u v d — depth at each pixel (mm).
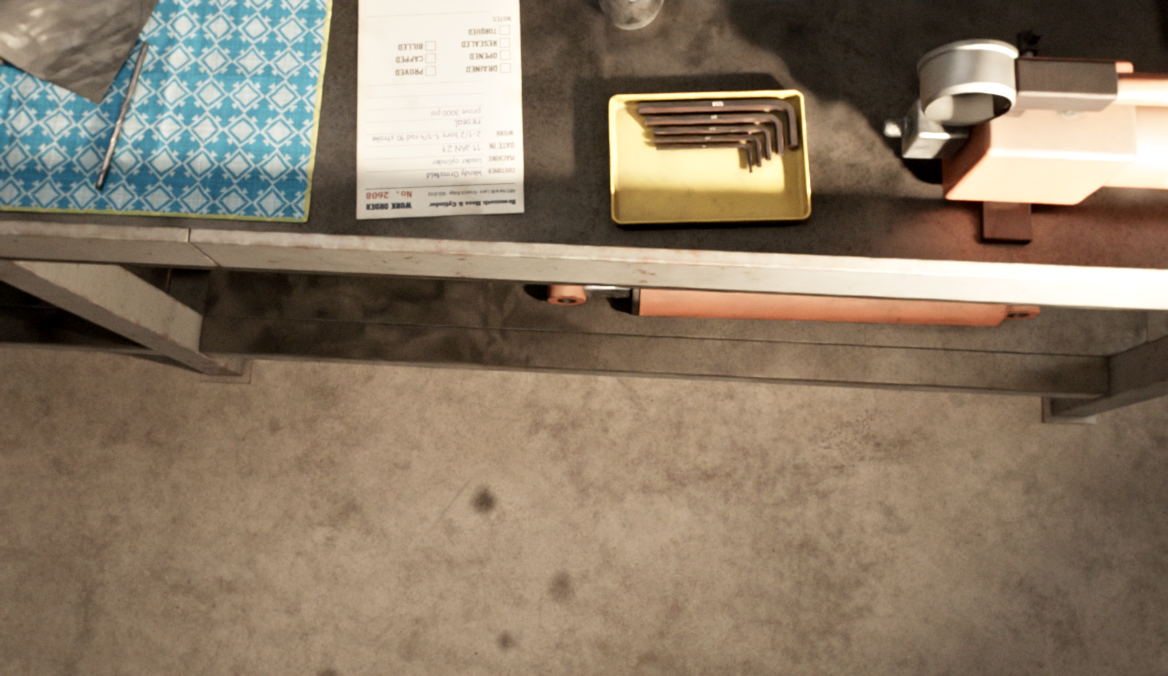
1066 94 695
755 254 764
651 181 850
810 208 830
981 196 816
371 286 1521
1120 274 755
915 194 844
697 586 1614
